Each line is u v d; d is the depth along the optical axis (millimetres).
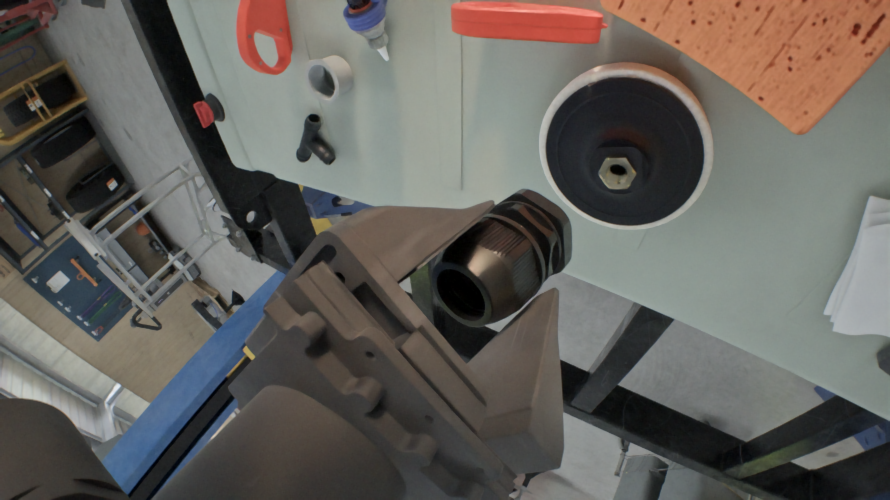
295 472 68
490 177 307
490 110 256
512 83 229
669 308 291
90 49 1659
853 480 367
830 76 80
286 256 911
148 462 1113
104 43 1498
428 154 325
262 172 690
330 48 282
